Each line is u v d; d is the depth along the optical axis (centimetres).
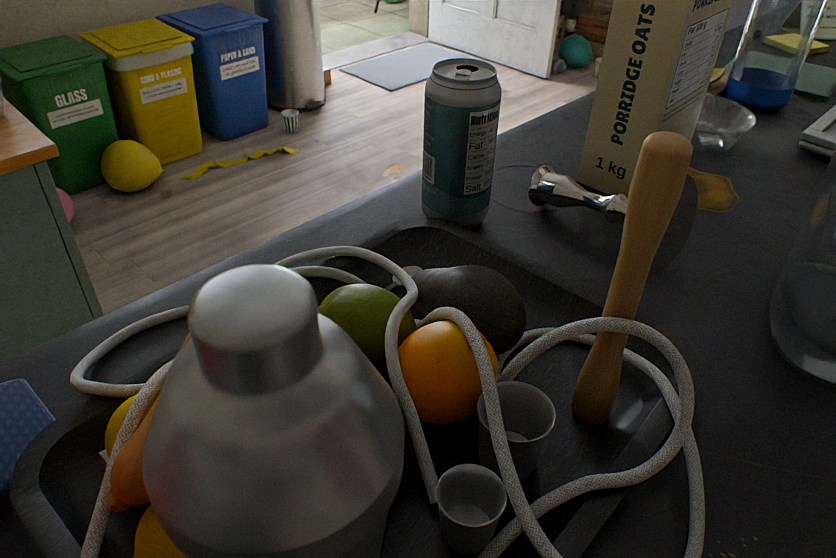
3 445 38.0
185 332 47.4
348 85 331.0
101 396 39.1
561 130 77.5
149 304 49.9
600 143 62.9
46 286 101.6
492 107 51.7
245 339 17.0
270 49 283.5
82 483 36.1
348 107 307.8
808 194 66.2
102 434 38.2
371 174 254.2
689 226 54.7
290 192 241.6
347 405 19.1
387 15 436.9
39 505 33.0
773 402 43.0
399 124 293.1
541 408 37.1
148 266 202.5
